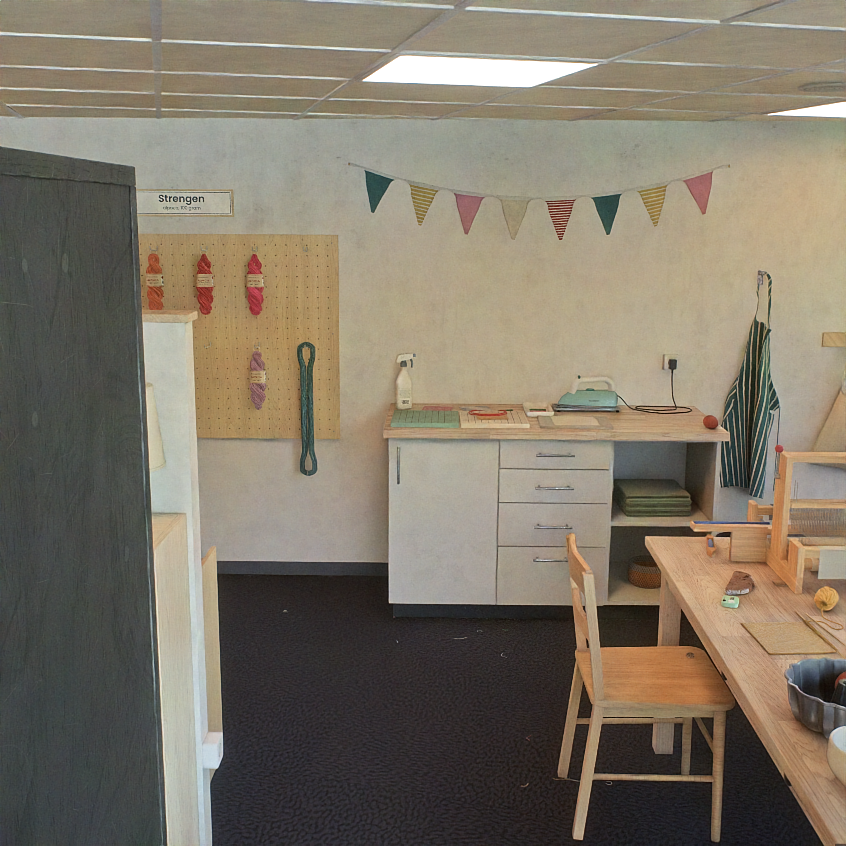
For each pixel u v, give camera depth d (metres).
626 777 3.036
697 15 2.282
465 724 3.764
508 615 4.754
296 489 5.222
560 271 4.985
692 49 2.752
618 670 3.178
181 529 2.660
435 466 4.549
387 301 5.027
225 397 5.104
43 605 0.761
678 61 2.969
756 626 2.746
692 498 4.965
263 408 5.112
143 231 4.980
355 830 3.114
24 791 0.730
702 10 2.226
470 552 4.624
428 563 4.638
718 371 5.068
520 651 4.395
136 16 2.336
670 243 4.950
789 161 4.865
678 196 4.906
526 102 4.091
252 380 4.984
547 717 3.820
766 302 4.997
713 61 2.965
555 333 5.044
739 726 3.762
